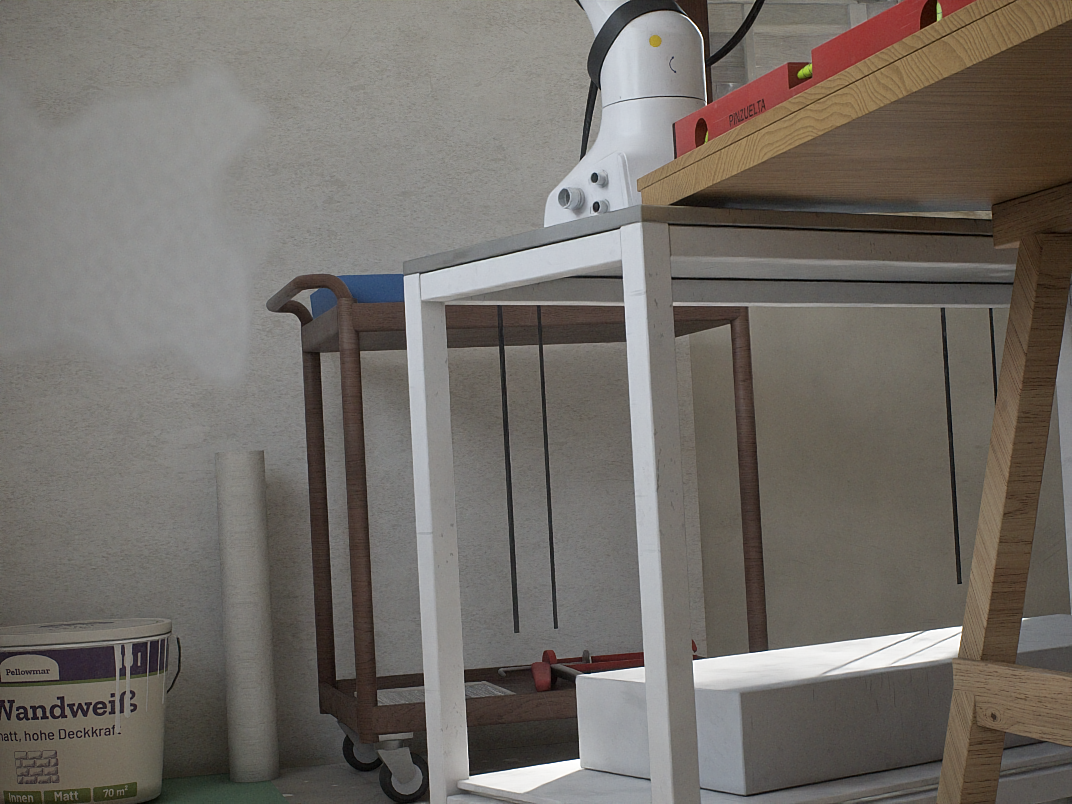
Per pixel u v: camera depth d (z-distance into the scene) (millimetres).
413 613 3261
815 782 1890
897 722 1956
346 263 3261
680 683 1707
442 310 2055
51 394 3125
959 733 1786
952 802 1774
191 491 3175
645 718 1967
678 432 1723
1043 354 1810
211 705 3167
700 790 1890
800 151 1535
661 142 1945
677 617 1710
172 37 3203
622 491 3367
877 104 1363
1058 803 2515
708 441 3414
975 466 3546
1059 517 3585
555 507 3335
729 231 1773
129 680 2835
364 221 3272
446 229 3308
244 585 3063
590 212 1982
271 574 3203
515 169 3345
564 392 3349
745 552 2914
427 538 2037
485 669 3204
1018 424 1799
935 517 3520
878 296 2421
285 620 3205
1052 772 1974
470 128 3328
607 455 3363
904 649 2160
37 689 2802
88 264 3150
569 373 3353
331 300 2896
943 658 2045
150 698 2867
